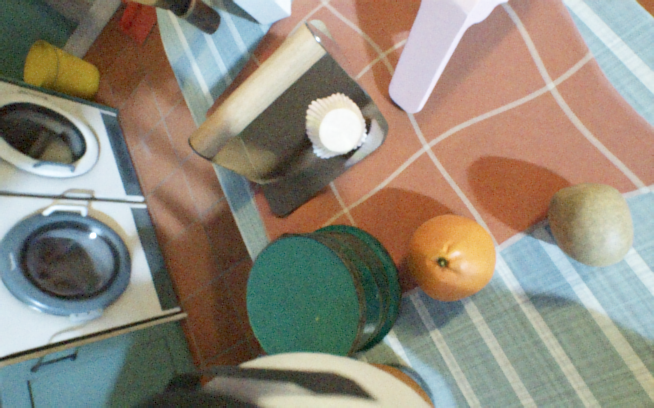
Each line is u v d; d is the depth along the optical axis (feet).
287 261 0.823
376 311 0.805
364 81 1.009
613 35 0.737
